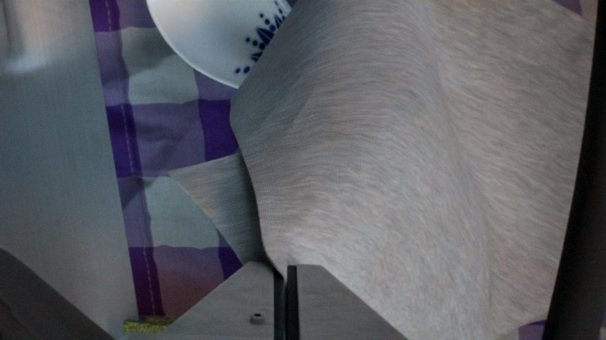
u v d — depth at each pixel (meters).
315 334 0.216
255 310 0.225
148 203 0.461
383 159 0.296
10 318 0.088
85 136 0.465
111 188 0.467
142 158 0.457
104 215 0.471
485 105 0.399
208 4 0.424
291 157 0.283
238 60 0.422
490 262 0.388
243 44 0.423
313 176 0.275
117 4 0.443
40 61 0.463
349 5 0.355
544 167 0.397
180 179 0.283
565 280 0.105
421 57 0.348
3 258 0.092
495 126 0.399
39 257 0.488
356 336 0.216
